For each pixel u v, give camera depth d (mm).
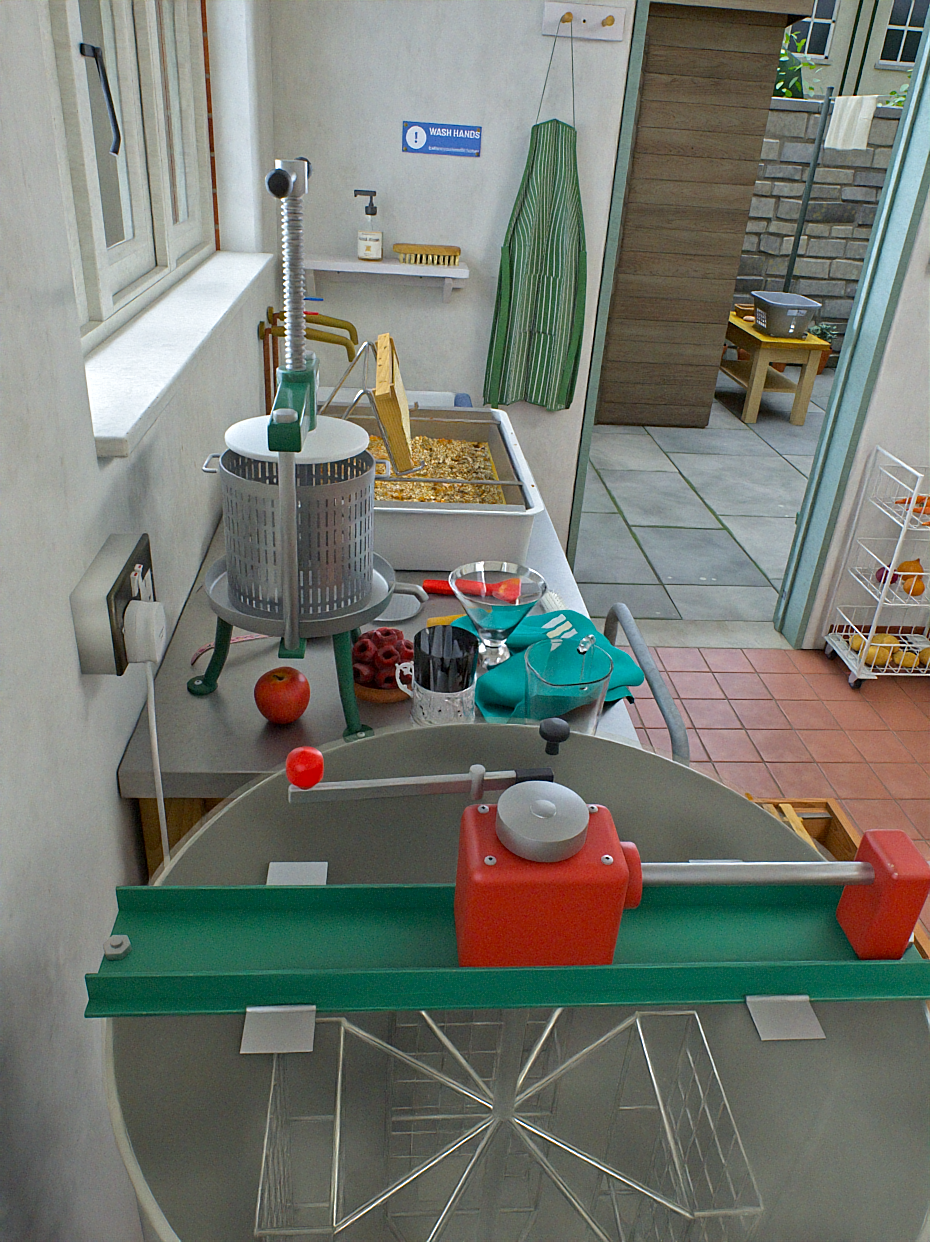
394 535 1446
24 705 738
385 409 1449
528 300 2491
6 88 679
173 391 1131
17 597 719
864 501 2862
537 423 2706
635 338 5171
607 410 5359
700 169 4776
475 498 1638
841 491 2883
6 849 709
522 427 2708
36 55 738
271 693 1057
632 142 4670
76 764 870
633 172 4759
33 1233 785
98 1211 977
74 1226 897
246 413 1935
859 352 2759
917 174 2477
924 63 2435
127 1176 1093
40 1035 791
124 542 947
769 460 5009
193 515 1404
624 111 2328
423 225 2422
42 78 751
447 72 2260
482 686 1141
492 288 2512
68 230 1199
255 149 2045
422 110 2295
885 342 2664
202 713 1104
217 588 1092
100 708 942
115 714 997
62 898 839
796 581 3143
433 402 2583
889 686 2979
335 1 2173
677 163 4754
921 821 2388
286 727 1090
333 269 2335
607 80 2294
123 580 875
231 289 1697
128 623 875
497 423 1830
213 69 1964
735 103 4640
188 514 1366
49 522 785
